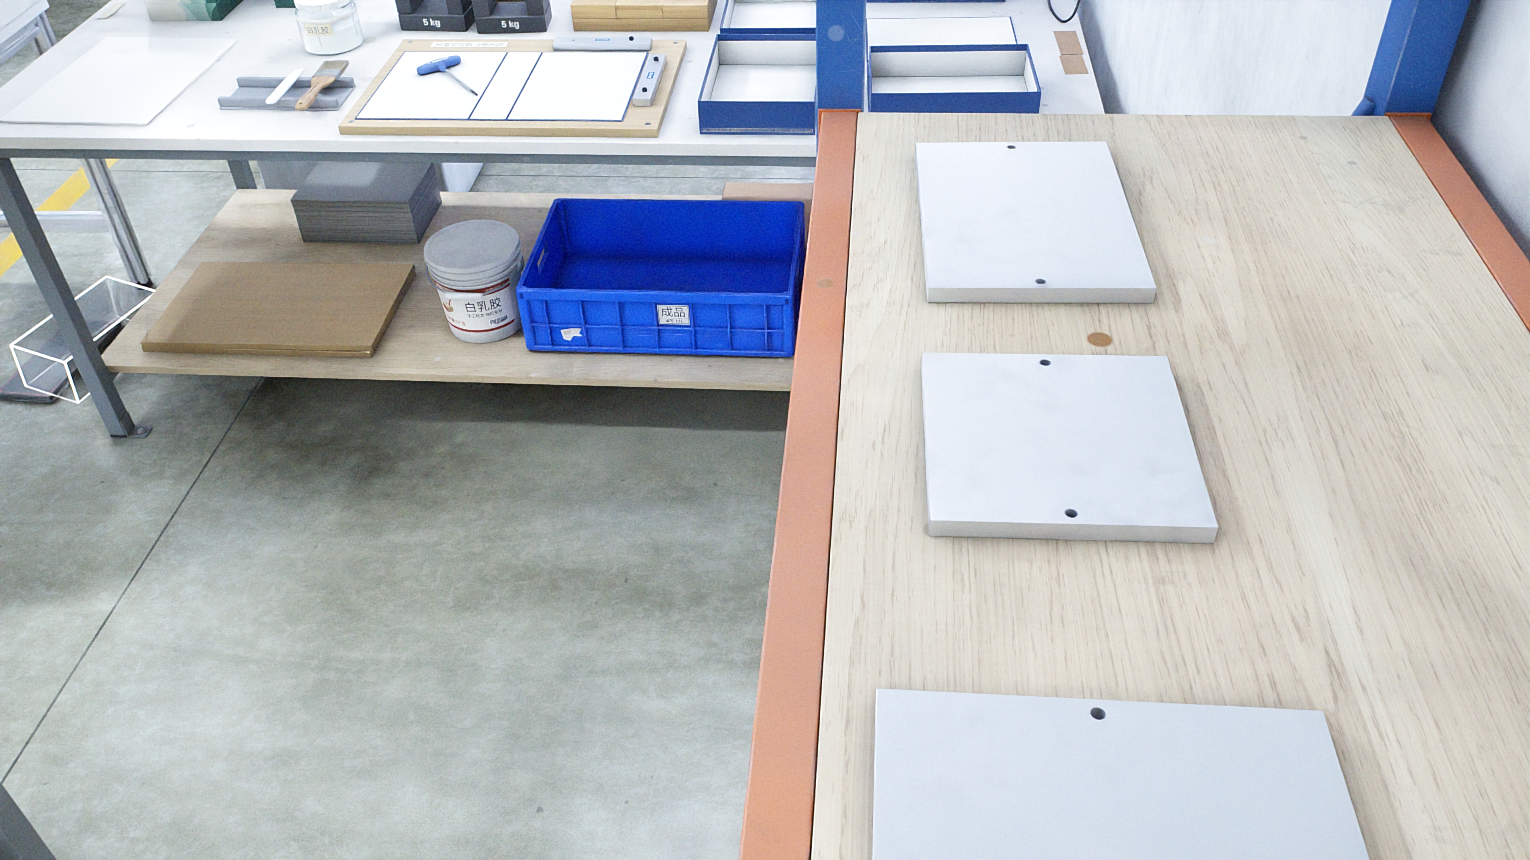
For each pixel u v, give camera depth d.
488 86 2.423
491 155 2.345
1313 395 0.743
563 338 2.765
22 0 2.833
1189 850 0.505
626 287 2.960
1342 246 0.866
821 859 0.522
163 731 2.253
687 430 2.849
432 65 2.466
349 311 2.897
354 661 2.362
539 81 2.428
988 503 0.665
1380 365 0.763
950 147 0.973
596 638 2.383
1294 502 0.674
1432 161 0.952
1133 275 0.826
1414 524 0.658
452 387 3.005
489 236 2.782
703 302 2.658
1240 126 1.008
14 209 2.516
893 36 2.575
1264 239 0.877
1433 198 0.911
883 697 0.569
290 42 2.675
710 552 2.548
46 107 2.455
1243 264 0.854
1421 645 0.596
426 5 2.708
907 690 0.572
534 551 2.569
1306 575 0.633
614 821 2.077
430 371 2.756
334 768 2.178
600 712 2.249
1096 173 0.933
